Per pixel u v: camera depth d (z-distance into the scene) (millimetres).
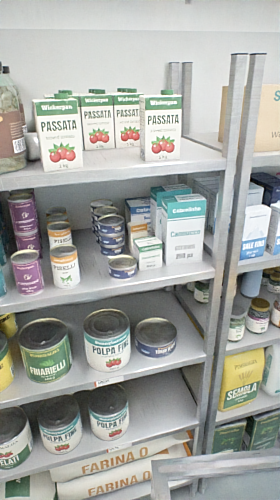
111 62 1116
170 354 1192
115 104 966
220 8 1132
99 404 1279
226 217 948
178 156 859
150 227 1244
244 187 920
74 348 1231
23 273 881
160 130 819
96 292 943
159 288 1591
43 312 1427
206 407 1323
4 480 1193
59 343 1049
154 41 1123
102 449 1269
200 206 982
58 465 1237
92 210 1226
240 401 1426
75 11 1027
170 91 791
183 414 1396
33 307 909
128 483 1474
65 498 1415
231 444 1548
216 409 1348
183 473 920
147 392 1499
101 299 1529
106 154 947
